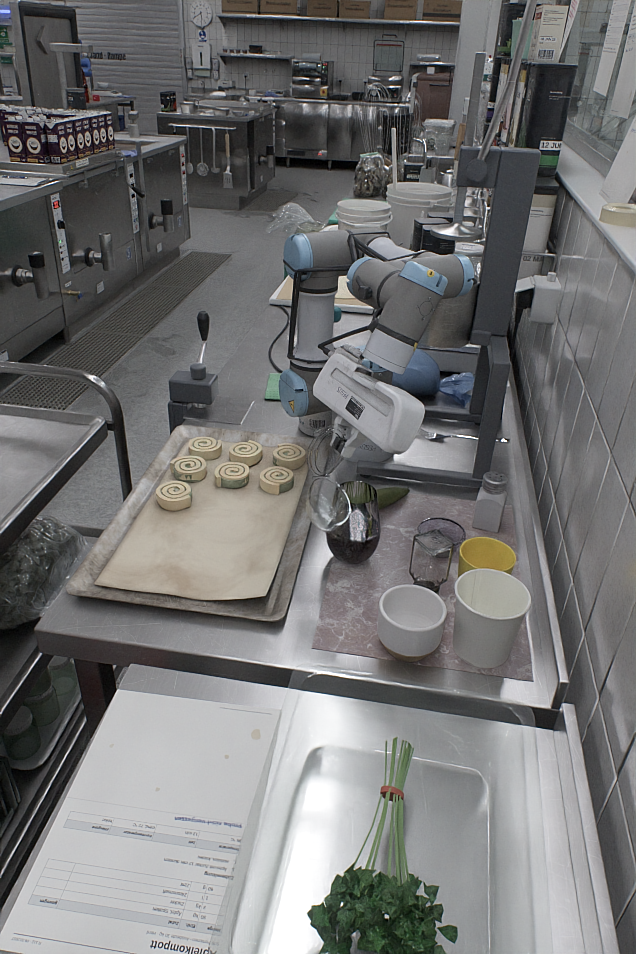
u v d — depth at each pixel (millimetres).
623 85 1430
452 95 6288
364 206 2667
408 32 9515
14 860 1310
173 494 1195
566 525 1037
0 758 1323
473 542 1022
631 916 626
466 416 1507
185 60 10102
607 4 3745
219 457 1348
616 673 742
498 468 1363
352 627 975
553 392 1250
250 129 7267
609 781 723
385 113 9472
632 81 1358
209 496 1233
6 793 1342
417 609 958
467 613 882
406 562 1102
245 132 7006
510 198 1135
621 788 687
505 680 904
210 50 9962
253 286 5167
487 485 1144
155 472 1288
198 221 6933
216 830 718
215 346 4131
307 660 921
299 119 9665
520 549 1143
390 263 974
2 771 1312
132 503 1195
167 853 696
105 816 726
